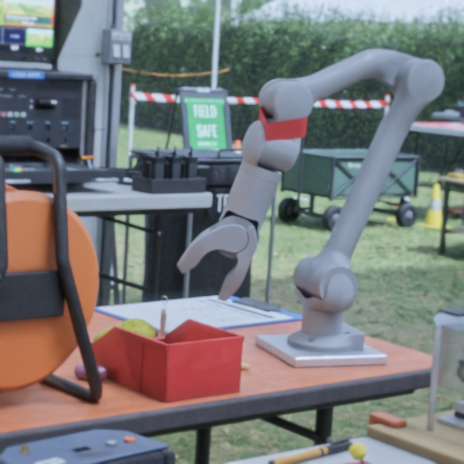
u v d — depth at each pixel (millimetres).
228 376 1801
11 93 4173
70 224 1663
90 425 1637
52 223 1643
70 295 1646
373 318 6193
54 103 4251
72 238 1668
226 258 4935
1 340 1620
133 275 6962
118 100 5031
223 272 4938
